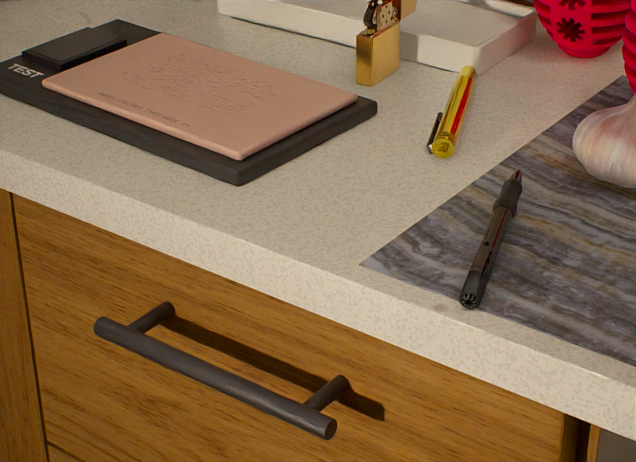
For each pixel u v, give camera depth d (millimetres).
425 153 788
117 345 842
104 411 882
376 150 792
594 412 602
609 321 626
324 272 672
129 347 759
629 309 635
